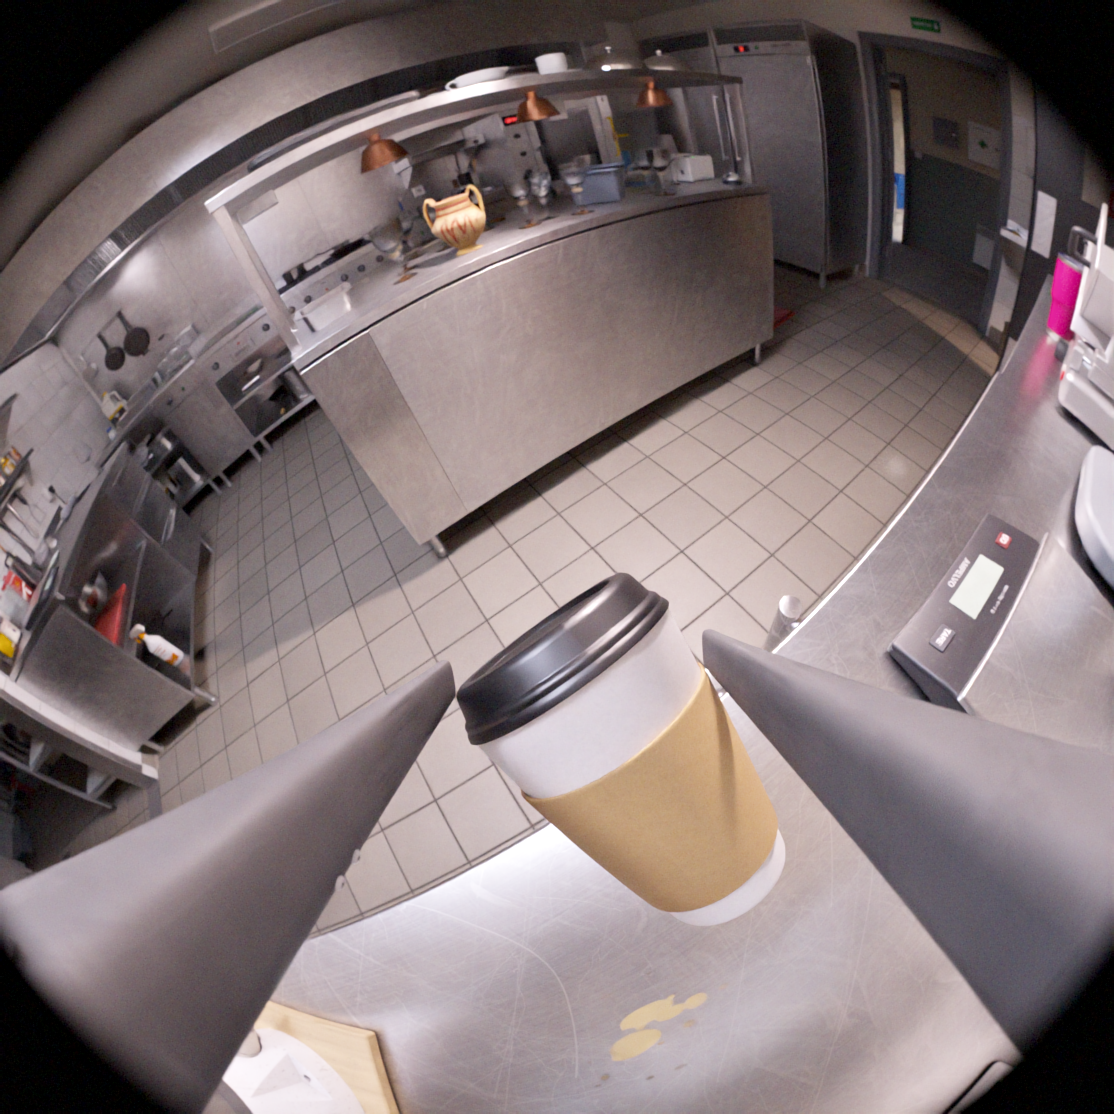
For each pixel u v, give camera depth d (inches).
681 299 53.90
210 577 78.13
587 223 40.07
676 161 47.65
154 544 59.82
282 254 87.58
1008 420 12.00
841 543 49.40
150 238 57.22
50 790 53.70
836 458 57.11
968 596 8.40
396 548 66.85
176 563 65.06
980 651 7.29
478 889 8.44
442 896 8.43
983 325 67.12
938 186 76.93
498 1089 4.84
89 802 49.83
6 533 32.32
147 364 80.09
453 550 63.63
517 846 8.94
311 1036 5.42
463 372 45.68
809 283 92.80
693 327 58.47
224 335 76.47
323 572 68.26
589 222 40.08
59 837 43.97
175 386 73.23
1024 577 7.66
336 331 35.12
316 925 35.36
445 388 45.78
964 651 7.55
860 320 78.28
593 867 8.32
